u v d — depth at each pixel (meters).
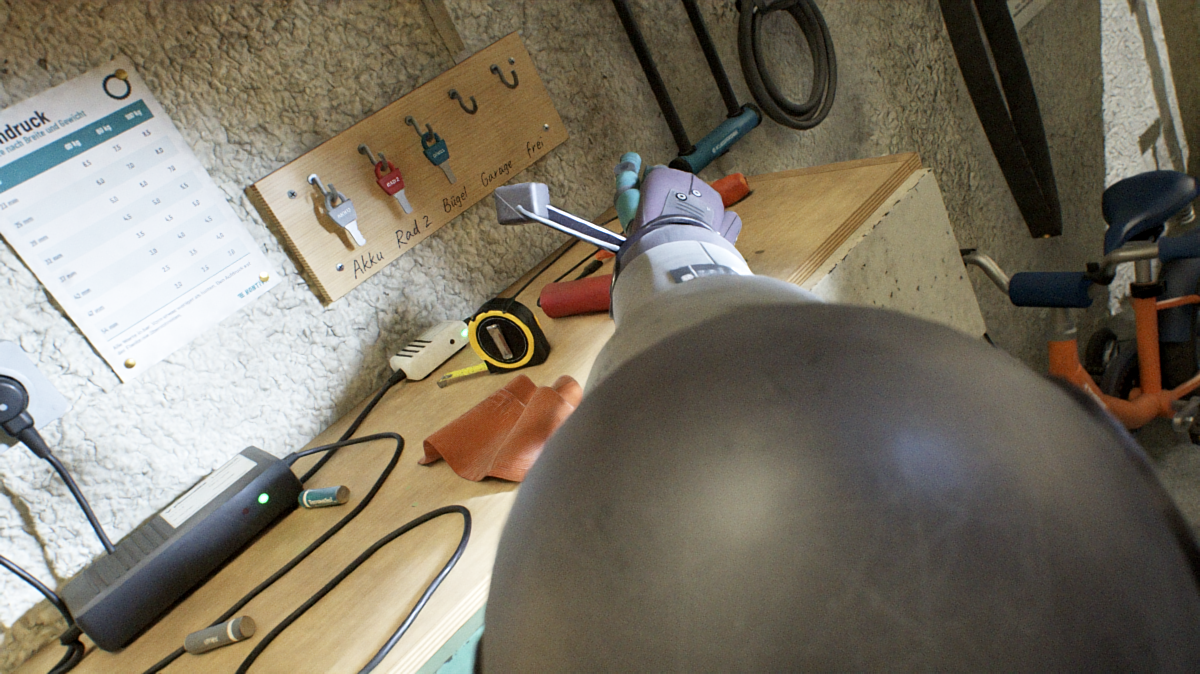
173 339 0.790
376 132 0.884
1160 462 1.557
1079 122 1.827
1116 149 1.933
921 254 0.769
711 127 1.193
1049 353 1.242
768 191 0.875
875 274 0.730
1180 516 0.110
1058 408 0.111
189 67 0.795
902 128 1.454
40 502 0.738
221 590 0.679
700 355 0.118
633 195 0.620
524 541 0.117
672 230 0.462
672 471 0.104
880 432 0.099
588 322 0.799
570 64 1.046
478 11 0.970
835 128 1.349
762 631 0.091
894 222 0.743
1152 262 2.053
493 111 0.964
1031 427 0.104
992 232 1.641
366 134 0.877
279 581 0.648
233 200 0.823
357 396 0.902
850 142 1.375
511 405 0.693
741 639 0.092
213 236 0.807
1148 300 1.390
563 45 1.040
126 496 0.778
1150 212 1.330
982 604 0.090
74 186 0.740
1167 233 2.118
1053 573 0.093
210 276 0.807
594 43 1.067
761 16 1.166
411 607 0.540
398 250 0.903
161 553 0.677
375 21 0.899
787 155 1.284
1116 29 1.907
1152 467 0.112
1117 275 1.966
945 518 0.093
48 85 0.730
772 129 1.264
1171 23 2.074
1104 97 1.892
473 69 0.947
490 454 0.661
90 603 0.654
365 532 0.651
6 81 0.715
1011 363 0.118
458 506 0.609
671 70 1.144
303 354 0.866
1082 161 1.842
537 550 0.113
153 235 0.777
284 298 0.853
